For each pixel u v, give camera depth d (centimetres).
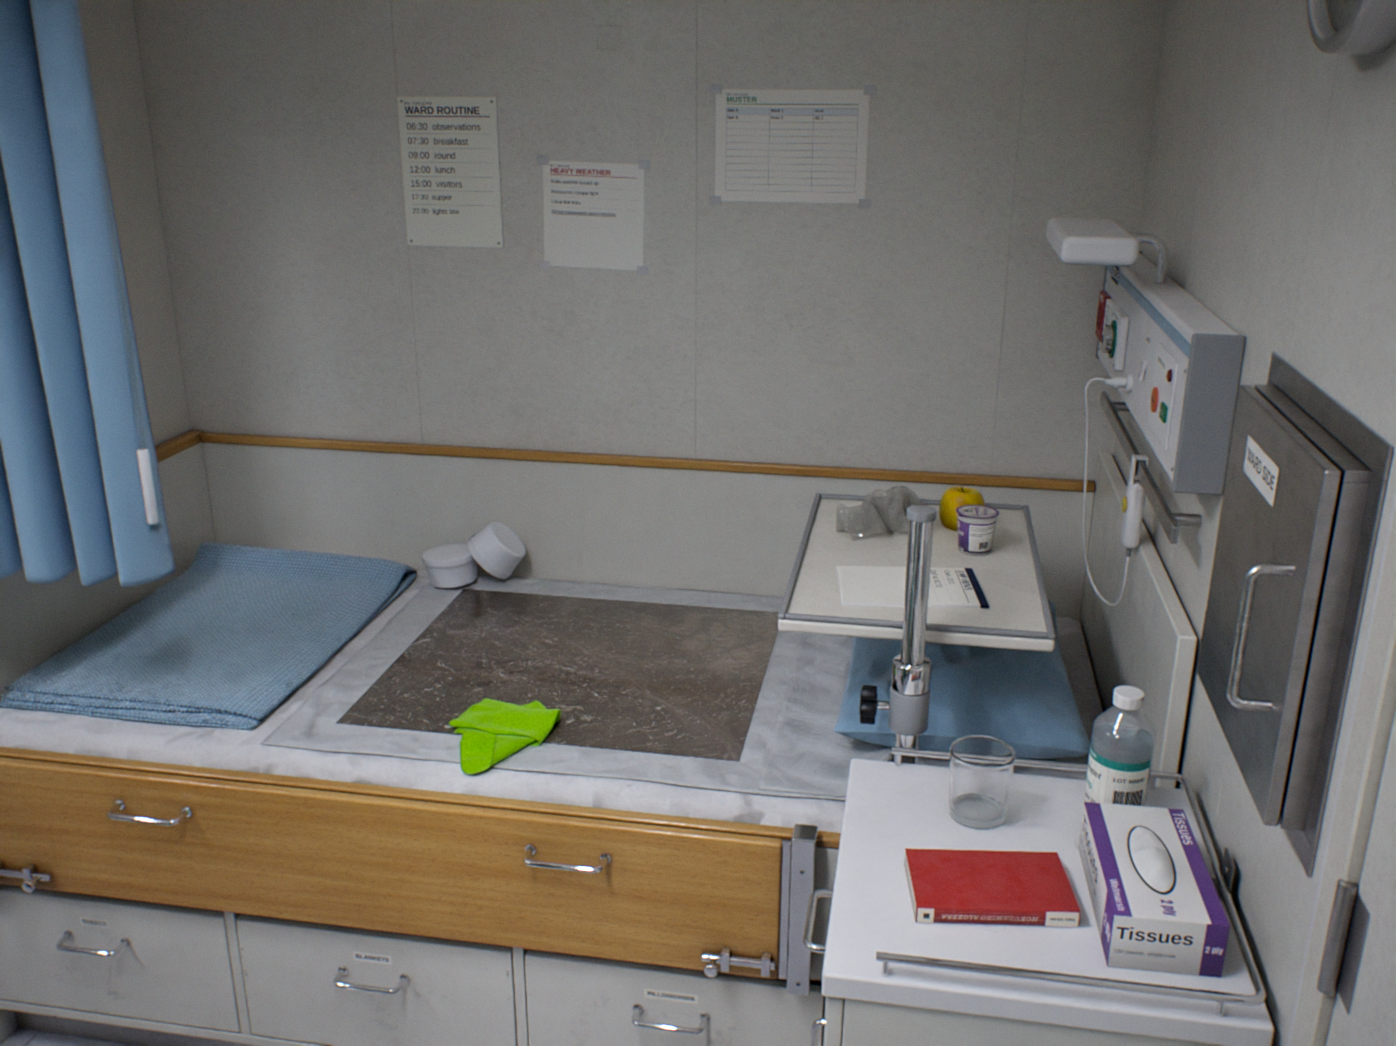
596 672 232.2
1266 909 130.9
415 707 218.8
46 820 209.0
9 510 200.6
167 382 277.7
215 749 206.9
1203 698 164.2
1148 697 184.4
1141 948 129.6
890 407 257.1
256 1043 220.4
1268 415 127.0
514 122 251.9
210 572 272.8
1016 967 130.9
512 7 244.8
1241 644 118.0
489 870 196.1
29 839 211.0
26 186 178.1
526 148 253.2
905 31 233.6
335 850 200.2
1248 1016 124.1
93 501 196.0
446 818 194.4
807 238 249.0
